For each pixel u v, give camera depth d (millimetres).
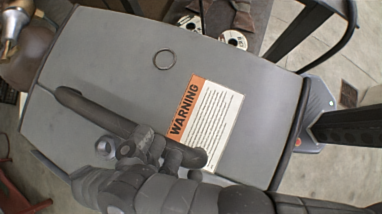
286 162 173
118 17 215
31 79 247
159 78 198
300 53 1044
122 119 147
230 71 193
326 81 1005
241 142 182
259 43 865
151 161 99
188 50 200
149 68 200
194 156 139
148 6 828
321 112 738
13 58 203
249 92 189
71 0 448
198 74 195
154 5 881
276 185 170
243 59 194
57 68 212
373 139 353
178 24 846
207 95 191
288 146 176
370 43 1011
